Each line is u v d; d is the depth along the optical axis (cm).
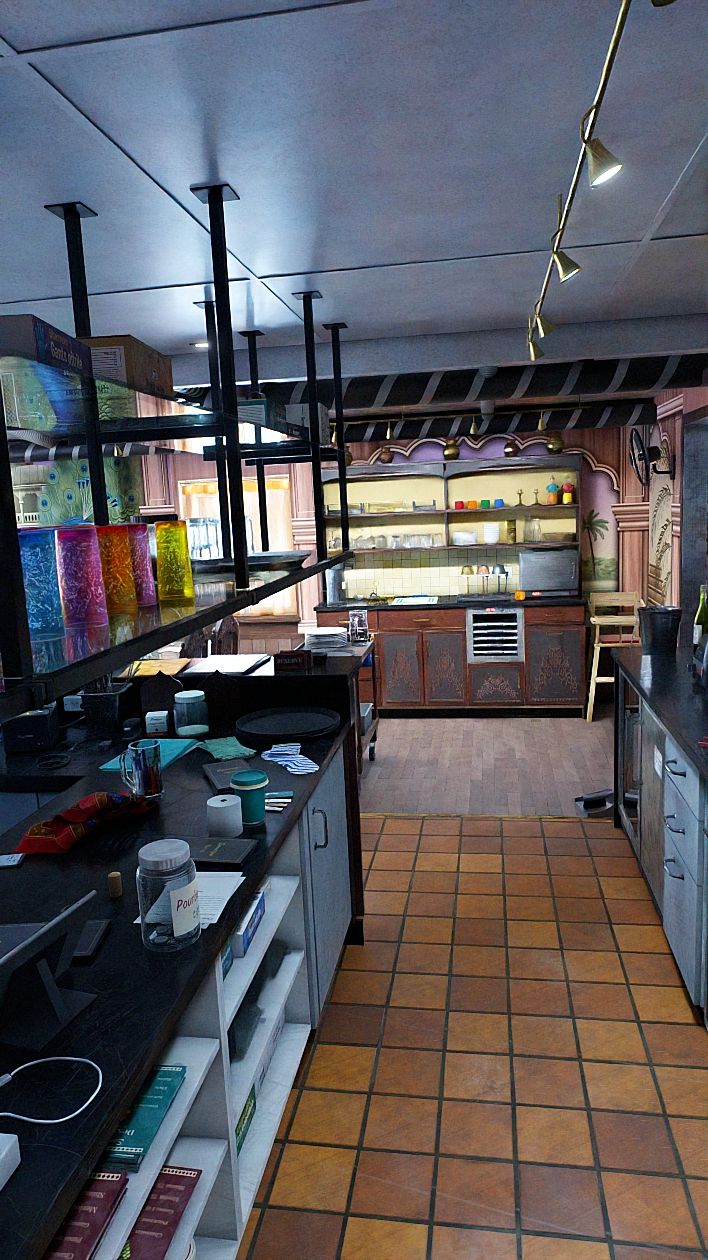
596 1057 244.9
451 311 281.9
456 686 613.3
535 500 615.3
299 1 103.4
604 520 625.8
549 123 141.2
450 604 602.4
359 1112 227.6
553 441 601.9
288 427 235.3
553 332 313.3
